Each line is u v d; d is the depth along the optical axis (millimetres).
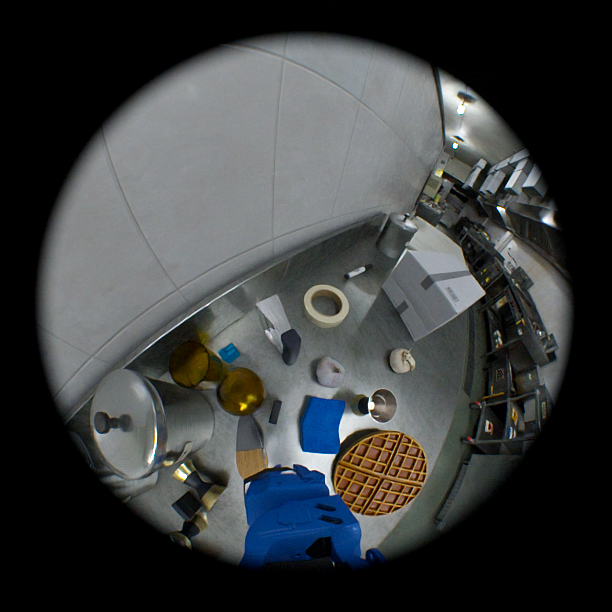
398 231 482
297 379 278
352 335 349
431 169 867
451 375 305
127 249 102
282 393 258
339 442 195
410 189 765
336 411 227
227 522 89
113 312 116
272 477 78
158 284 161
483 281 2037
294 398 256
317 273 451
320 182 261
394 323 385
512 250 1817
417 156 478
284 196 232
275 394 255
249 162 148
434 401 263
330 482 166
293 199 251
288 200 245
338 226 443
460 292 283
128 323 143
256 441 180
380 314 396
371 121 193
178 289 195
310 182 245
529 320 695
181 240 155
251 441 179
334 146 207
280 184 208
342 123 171
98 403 62
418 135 337
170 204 116
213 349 284
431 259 344
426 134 366
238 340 305
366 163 303
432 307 293
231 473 155
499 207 1974
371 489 138
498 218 2519
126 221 85
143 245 117
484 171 2541
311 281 429
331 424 213
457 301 257
